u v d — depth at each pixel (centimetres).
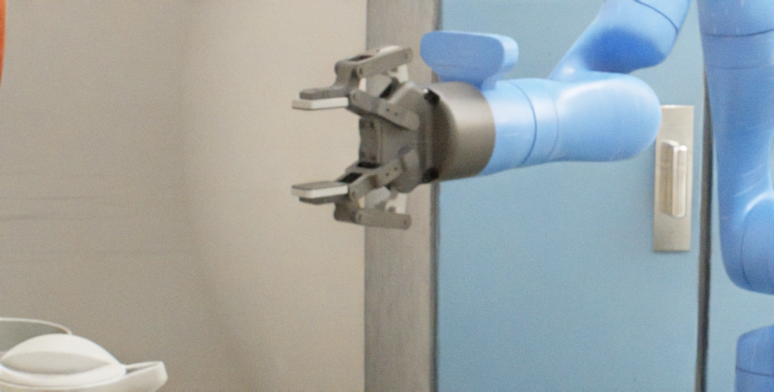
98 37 250.1
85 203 251.9
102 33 250.2
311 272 262.2
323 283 262.8
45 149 249.6
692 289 230.2
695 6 226.5
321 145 260.7
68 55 249.2
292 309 261.9
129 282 254.8
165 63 253.2
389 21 243.9
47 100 249.0
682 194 225.5
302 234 261.2
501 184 221.8
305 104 145.1
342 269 263.4
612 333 227.8
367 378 262.5
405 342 236.3
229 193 257.6
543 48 221.5
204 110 255.4
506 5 219.7
